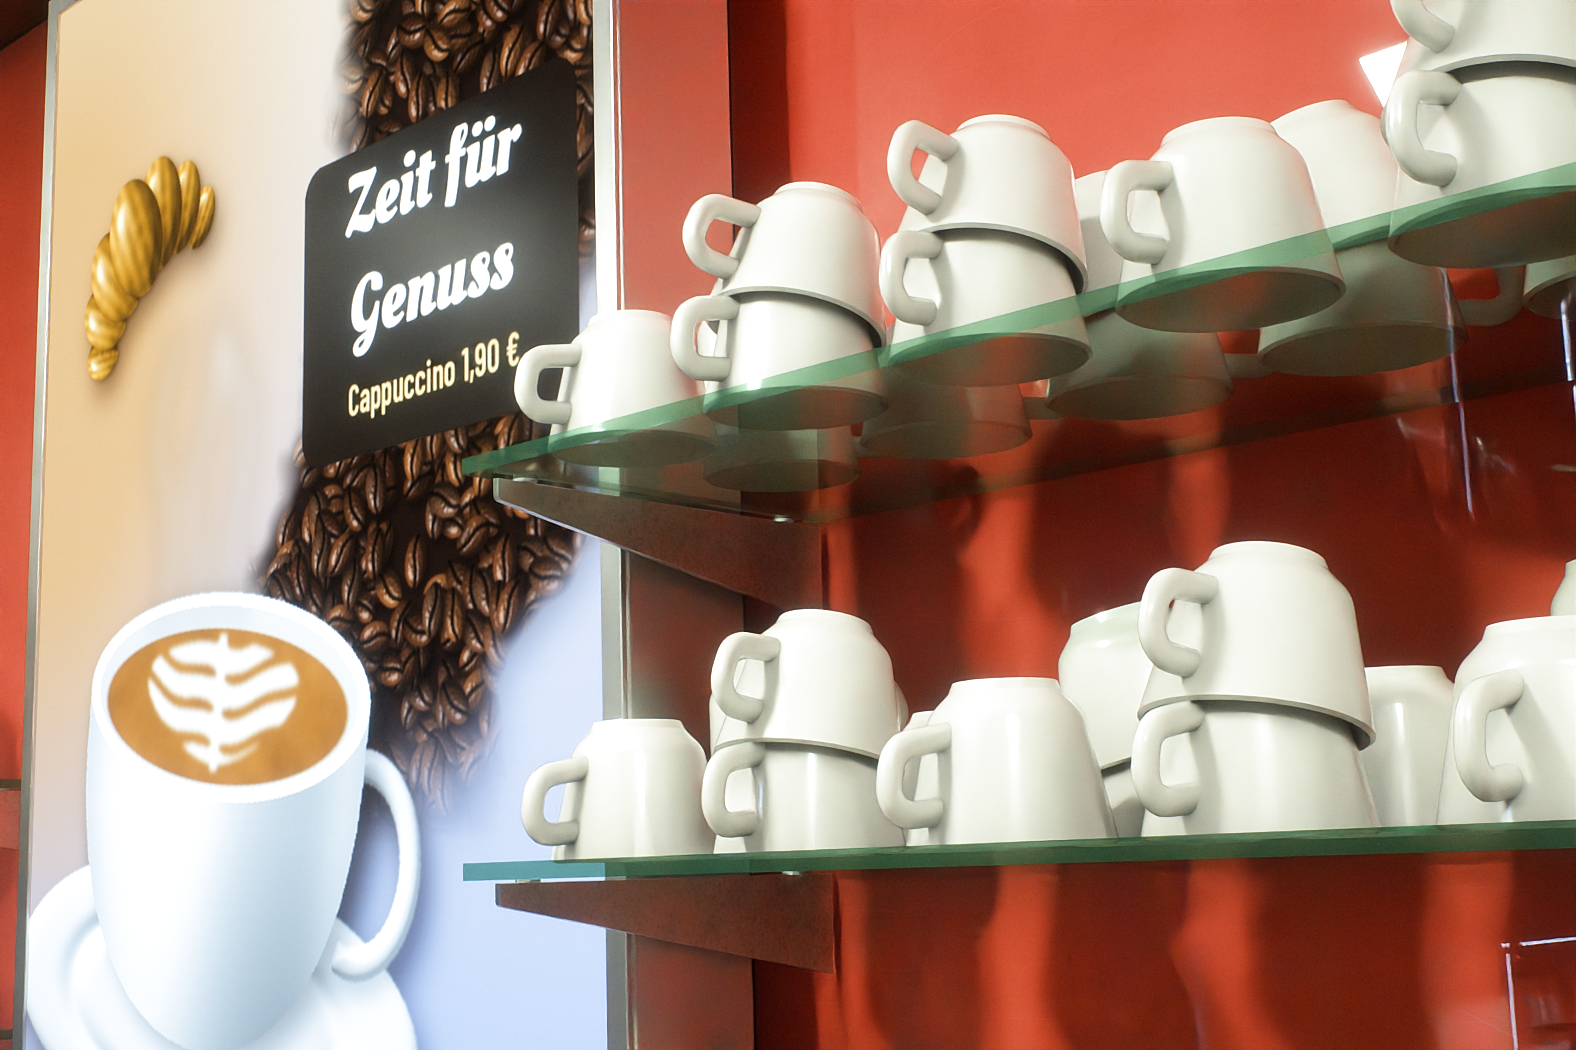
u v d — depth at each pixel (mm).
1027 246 766
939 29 1082
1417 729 731
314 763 1186
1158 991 926
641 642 1011
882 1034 1038
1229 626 671
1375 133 777
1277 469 910
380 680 1148
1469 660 616
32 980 1405
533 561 1061
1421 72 616
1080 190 854
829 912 1062
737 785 815
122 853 1335
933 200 770
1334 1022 863
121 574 1375
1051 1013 966
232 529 1279
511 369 1092
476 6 1149
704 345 1003
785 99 1160
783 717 805
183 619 1310
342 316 1214
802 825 793
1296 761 653
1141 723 652
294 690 1209
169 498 1339
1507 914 815
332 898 1159
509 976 1040
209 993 1241
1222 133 699
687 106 1091
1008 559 1012
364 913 1136
